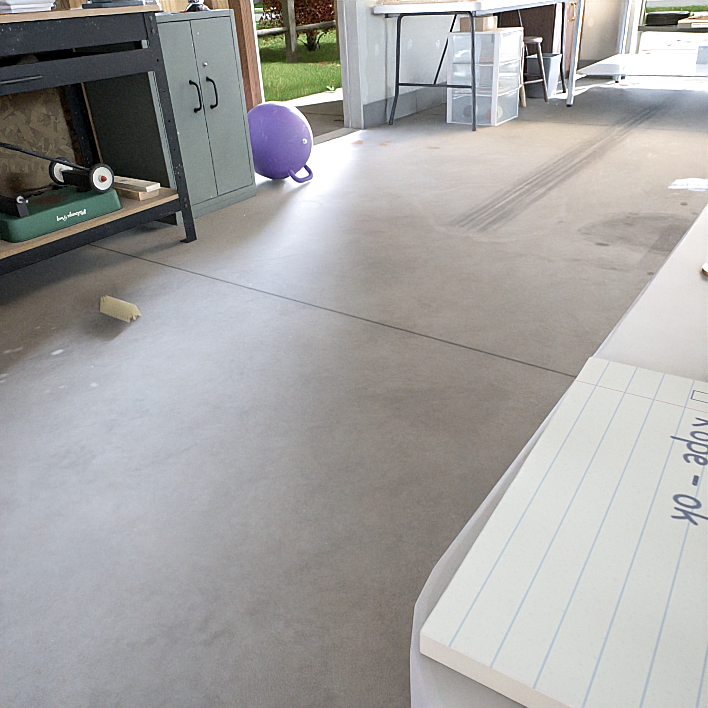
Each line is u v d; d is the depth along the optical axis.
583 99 4.980
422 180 3.208
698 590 0.138
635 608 0.135
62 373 1.729
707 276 0.292
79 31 2.016
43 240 2.092
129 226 2.341
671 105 4.576
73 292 2.207
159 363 1.749
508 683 0.124
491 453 1.345
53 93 2.640
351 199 2.989
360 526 1.184
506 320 1.860
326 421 1.475
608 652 0.126
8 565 1.146
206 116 2.750
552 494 0.165
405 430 1.430
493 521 0.158
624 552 0.148
